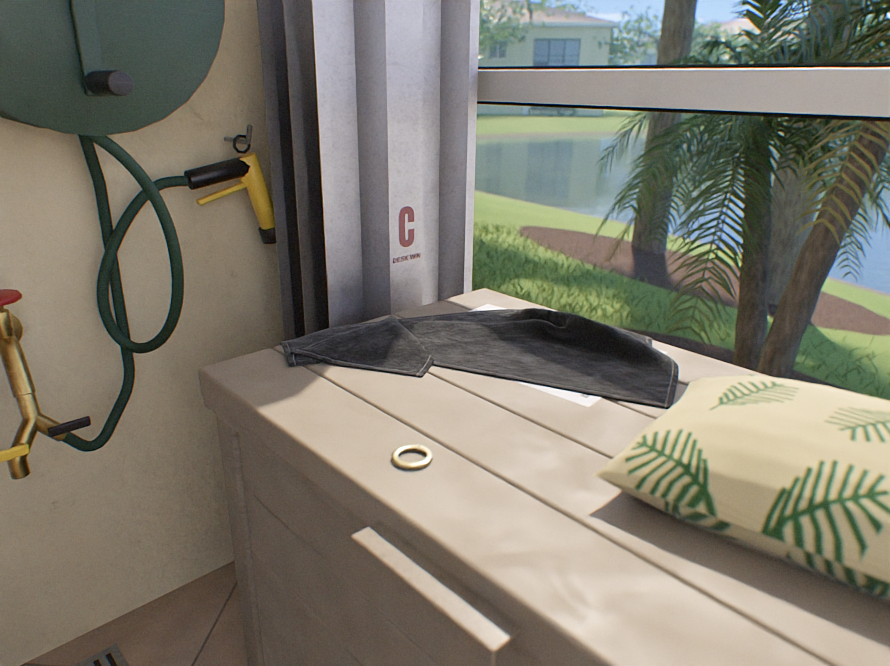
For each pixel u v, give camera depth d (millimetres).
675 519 532
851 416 516
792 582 466
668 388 756
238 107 1056
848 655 407
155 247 1026
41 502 1013
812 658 405
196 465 1180
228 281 1126
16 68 707
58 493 1027
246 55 1042
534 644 446
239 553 884
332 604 716
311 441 641
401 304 1095
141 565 1160
